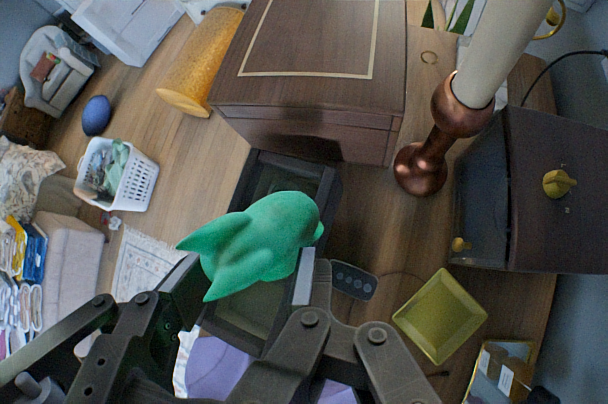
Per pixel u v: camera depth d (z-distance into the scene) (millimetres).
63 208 1474
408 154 298
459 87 136
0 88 1600
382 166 314
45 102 1791
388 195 314
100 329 65
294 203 98
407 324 260
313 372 52
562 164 139
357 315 287
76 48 1790
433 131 206
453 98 144
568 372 162
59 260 1066
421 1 1389
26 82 1648
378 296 287
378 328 58
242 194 267
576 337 174
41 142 2118
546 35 156
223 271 78
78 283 1197
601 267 112
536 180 144
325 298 80
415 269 285
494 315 245
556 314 227
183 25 1893
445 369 243
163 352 71
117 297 1360
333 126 235
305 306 72
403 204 307
